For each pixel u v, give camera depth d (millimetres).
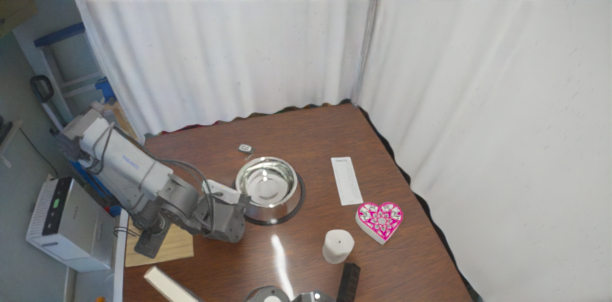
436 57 597
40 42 950
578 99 277
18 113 990
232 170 837
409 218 735
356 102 1078
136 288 559
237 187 720
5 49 854
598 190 256
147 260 605
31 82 845
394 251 665
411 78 733
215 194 509
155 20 643
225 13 694
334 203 766
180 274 600
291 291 591
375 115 983
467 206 591
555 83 309
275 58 870
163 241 647
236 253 651
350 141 944
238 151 893
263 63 857
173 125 939
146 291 558
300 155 890
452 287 588
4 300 652
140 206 535
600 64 225
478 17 434
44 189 1046
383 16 768
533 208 389
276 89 968
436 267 629
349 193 791
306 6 748
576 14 235
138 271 590
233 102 963
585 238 285
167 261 619
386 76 847
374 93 974
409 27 662
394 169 861
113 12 573
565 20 259
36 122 1153
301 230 705
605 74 221
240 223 483
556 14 273
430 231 704
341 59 927
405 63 730
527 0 311
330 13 789
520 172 420
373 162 879
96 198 1670
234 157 874
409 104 772
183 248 639
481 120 508
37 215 938
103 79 934
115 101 950
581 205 288
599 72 230
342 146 925
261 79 907
